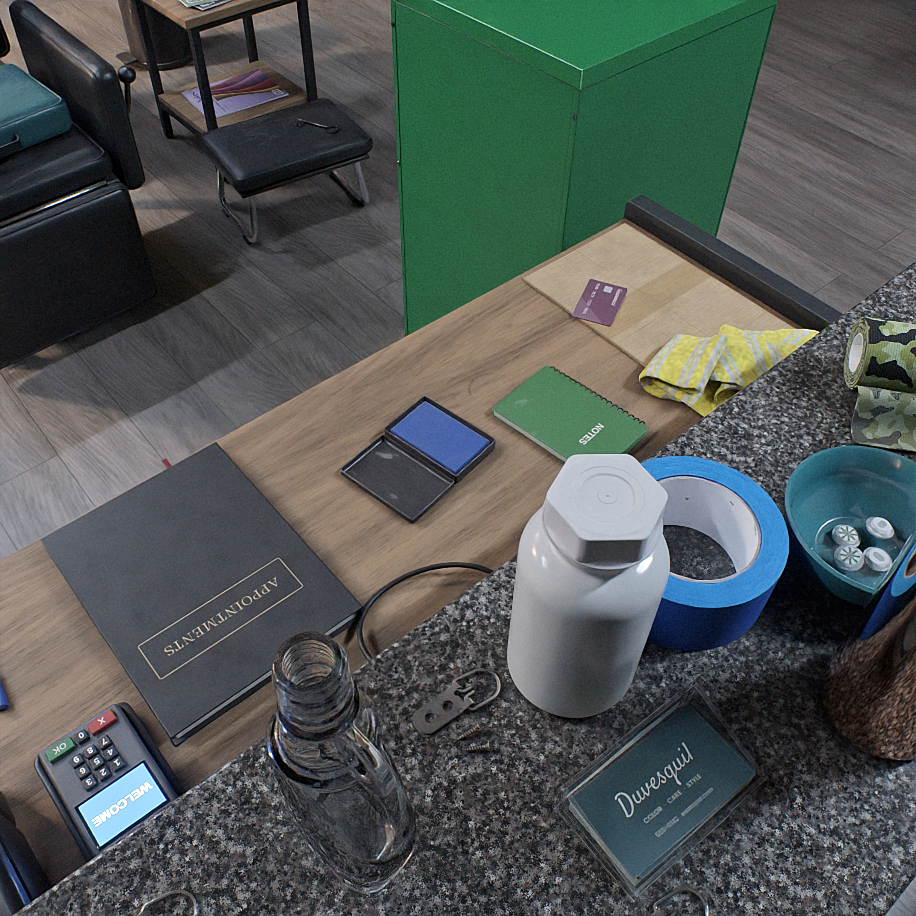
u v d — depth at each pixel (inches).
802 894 17.58
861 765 19.36
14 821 28.74
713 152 62.55
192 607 33.95
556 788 19.00
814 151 115.06
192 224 102.13
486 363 44.14
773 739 19.76
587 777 19.16
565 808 18.72
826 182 110.20
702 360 41.70
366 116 118.72
